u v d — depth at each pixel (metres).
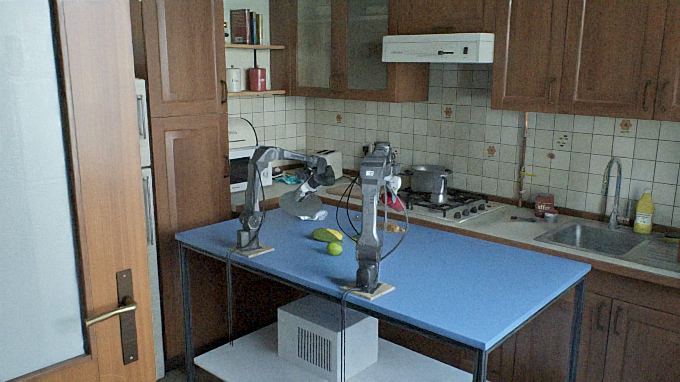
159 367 2.972
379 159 2.001
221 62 2.997
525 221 2.891
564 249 2.461
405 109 3.632
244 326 3.399
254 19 3.599
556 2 2.567
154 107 2.762
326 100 4.098
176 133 2.877
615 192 2.734
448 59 2.844
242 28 3.595
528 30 2.677
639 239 2.650
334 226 2.786
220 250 2.431
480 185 3.346
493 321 1.775
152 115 2.761
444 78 3.399
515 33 2.723
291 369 2.734
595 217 2.908
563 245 2.502
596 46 2.481
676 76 2.291
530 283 2.083
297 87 3.817
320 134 4.195
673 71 2.294
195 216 3.030
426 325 1.767
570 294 2.476
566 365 2.542
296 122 4.213
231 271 3.263
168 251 2.943
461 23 2.909
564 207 3.021
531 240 2.582
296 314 2.725
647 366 2.302
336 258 2.334
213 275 3.176
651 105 2.368
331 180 2.582
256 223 2.367
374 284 1.987
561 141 2.977
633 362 2.339
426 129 3.546
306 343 2.694
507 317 1.804
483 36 2.728
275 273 2.212
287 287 3.609
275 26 3.871
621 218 2.729
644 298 2.268
